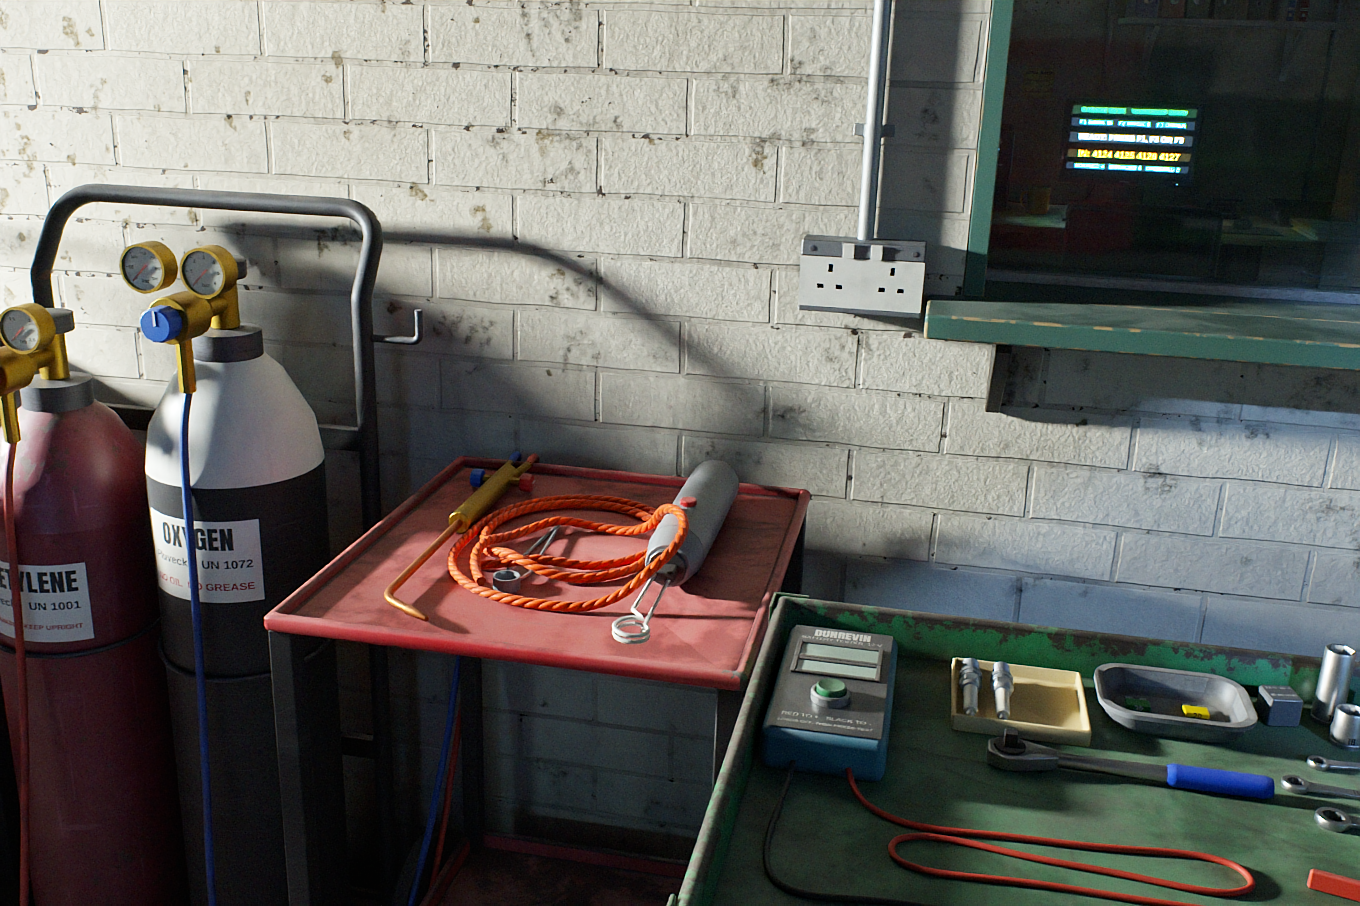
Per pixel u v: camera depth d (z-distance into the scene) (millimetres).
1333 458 1505
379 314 1707
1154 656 1062
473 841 1801
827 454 1634
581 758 1848
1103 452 1559
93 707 1573
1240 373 1498
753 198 1556
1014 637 1083
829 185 1533
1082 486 1577
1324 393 1485
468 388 1711
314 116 1643
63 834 1619
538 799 1886
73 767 1589
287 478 1463
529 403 1699
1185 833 872
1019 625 1083
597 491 1571
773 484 1661
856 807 890
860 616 1107
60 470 1495
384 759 1757
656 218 1589
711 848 776
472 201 1632
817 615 1115
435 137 1617
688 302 1612
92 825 1618
